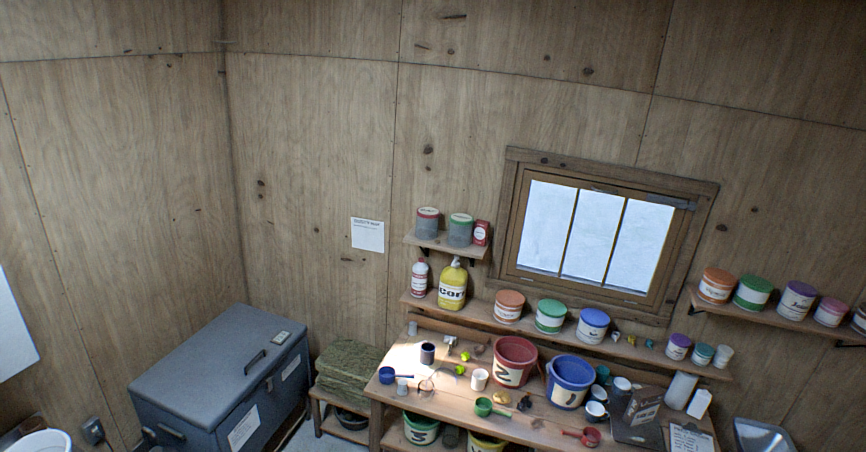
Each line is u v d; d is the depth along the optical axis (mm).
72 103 1624
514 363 2129
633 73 1774
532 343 2287
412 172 2301
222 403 2007
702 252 1961
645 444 1889
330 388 2639
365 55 2132
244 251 2948
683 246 1965
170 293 2369
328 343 3019
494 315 2306
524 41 1871
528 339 2468
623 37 1732
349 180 2446
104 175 1837
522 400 2130
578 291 2252
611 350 2109
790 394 2069
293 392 2634
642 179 1913
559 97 1916
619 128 1881
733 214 1849
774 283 1896
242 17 2265
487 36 1913
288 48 2251
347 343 2782
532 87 1938
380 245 2545
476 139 2120
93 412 1977
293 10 2156
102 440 2048
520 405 2091
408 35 2025
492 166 2147
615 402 2134
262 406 2308
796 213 1753
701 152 1800
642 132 1854
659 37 1685
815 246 1773
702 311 1927
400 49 2064
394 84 2145
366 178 2405
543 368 2396
